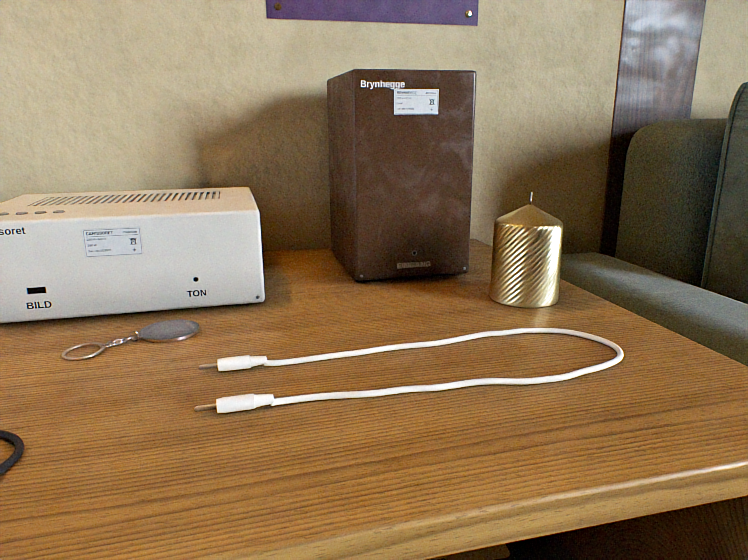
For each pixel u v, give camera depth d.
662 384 0.400
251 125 0.770
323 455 0.318
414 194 0.637
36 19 0.680
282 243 0.823
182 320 0.526
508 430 0.343
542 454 0.318
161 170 0.757
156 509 0.275
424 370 0.425
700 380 0.406
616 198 0.938
